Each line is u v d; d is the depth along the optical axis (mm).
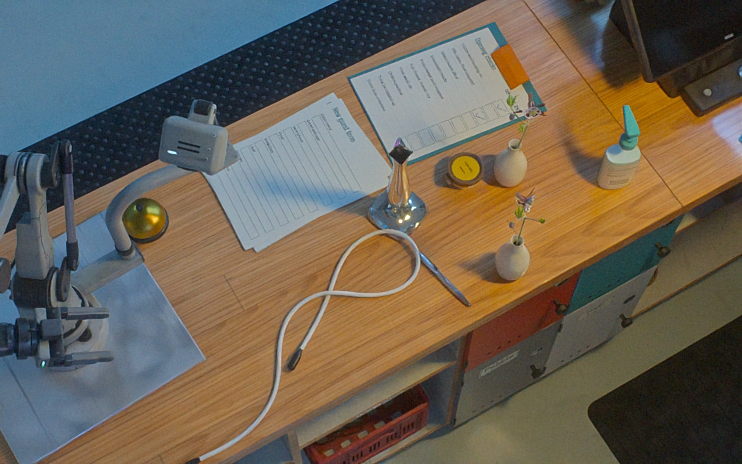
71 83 3421
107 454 2001
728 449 2954
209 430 2019
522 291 2128
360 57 3457
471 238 2173
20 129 3356
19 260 1846
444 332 2095
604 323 2831
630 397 3011
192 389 2050
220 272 2144
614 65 2334
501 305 2117
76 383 2043
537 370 2775
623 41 2358
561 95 2304
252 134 2266
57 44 3478
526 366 2772
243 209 2193
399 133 2263
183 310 2112
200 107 1759
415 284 2134
